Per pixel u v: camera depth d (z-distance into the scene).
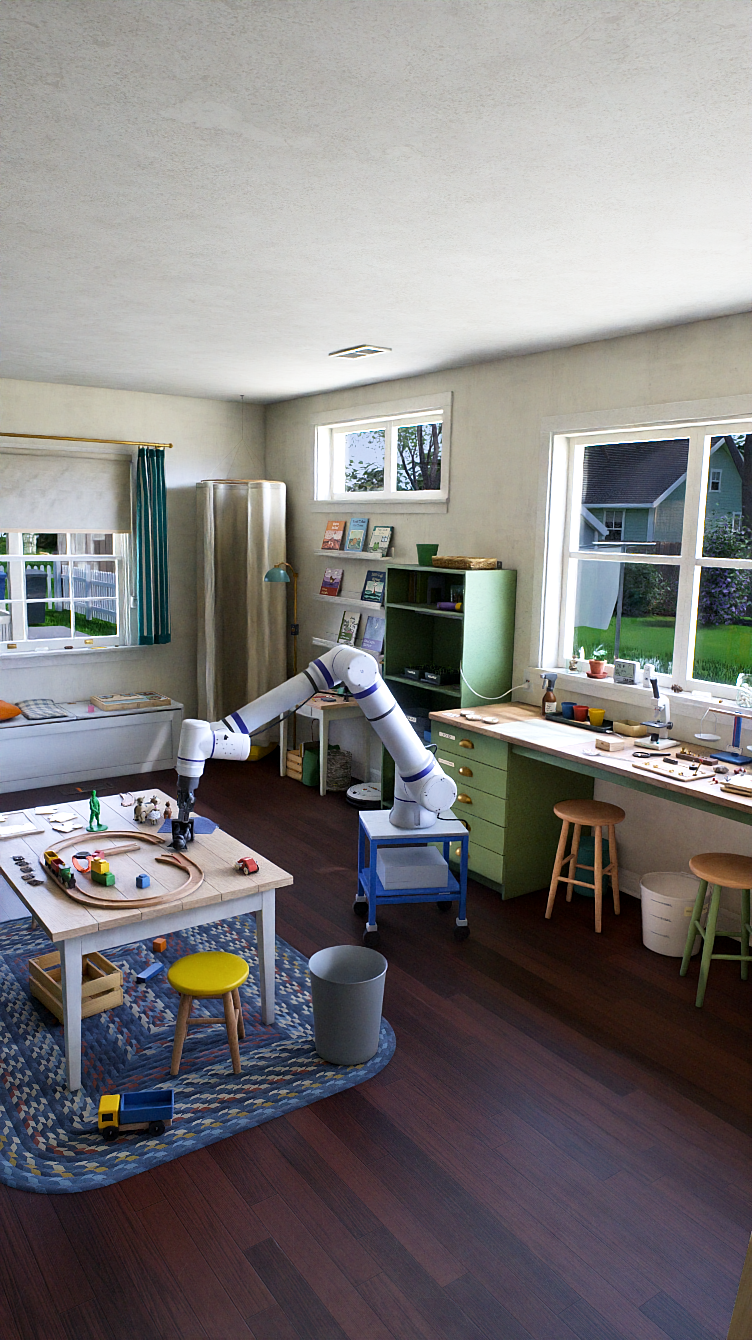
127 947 3.709
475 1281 2.113
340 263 3.083
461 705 4.745
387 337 4.302
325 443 6.377
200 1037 3.078
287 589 6.853
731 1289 2.105
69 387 6.066
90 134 2.082
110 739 6.107
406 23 1.593
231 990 2.838
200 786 5.974
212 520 6.314
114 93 1.878
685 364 3.905
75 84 1.843
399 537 5.661
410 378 5.448
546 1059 2.997
